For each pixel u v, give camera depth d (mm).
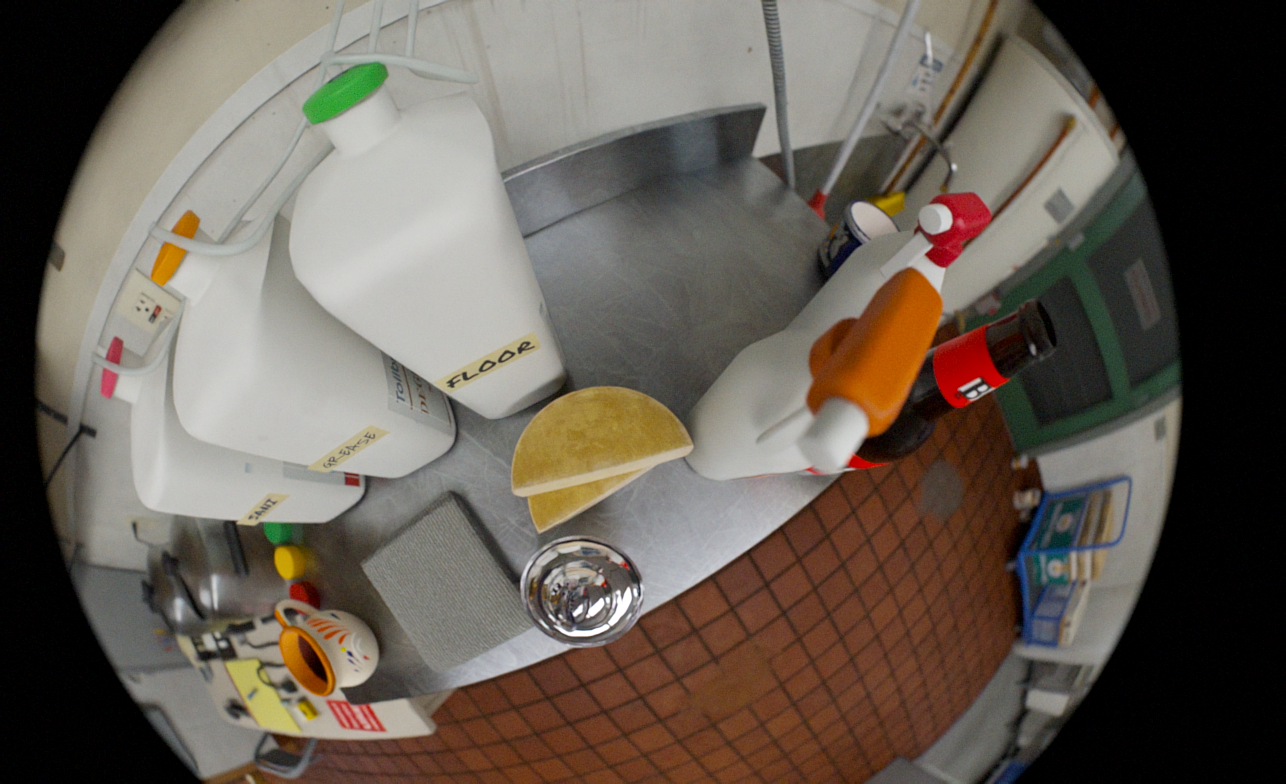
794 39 285
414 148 121
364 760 704
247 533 308
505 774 778
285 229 143
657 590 294
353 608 281
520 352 236
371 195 116
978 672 682
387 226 114
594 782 773
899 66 354
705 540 308
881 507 1108
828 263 382
